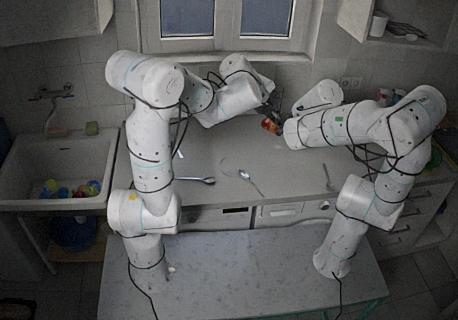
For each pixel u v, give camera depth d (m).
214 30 1.625
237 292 1.115
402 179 0.772
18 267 1.709
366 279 1.164
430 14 1.415
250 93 0.982
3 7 0.954
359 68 1.756
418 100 0.641
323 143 0.899
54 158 1.683
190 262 1.200
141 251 0.944
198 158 1.531
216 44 1.671
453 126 1.890
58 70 1.483
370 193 0.944
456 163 1.534
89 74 1.533
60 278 1.883
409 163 0.724
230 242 1.284
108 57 1.497
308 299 1.100
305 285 1.145
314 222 1.558
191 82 0.842
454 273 2.025
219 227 1.507
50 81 1.510
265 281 1.154
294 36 1.704
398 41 1.356
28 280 1.814
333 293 1.119
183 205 1.305
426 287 1.956
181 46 1.647
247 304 1.079
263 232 1.330
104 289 1.075
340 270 1.163
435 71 1.839
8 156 1.494
